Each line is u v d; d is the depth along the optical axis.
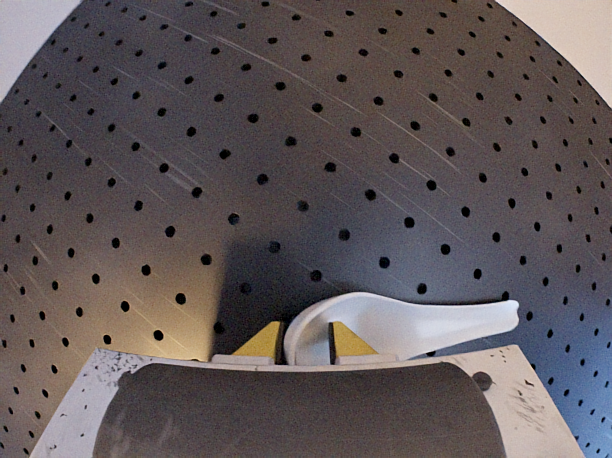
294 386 0.051
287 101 0.157
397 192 0.154
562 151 0.164
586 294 0.155
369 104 0.159
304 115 0.156
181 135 0.152
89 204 0.146
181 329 0.143
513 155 0.161
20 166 0.146
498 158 0.160
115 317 0.141
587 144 0.166
